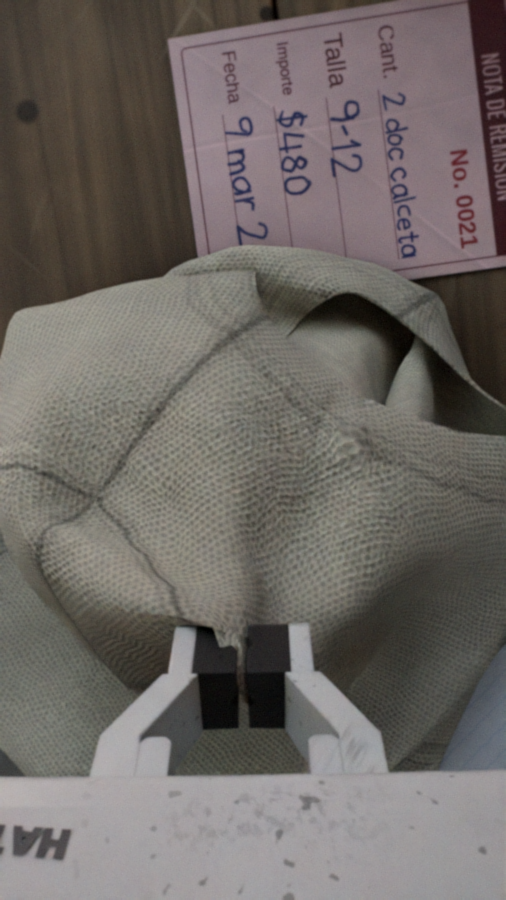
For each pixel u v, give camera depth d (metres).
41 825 0.095
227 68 0.243
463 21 0.236
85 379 0.188
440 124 0.241
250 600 0.154
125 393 0.185
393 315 0.221
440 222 0.244
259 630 0.146
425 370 0.226
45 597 0.190
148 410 0.183
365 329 0.228
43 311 0.216
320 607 0.164
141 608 0.149
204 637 0.144
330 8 0.240
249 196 0.248
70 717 0.246
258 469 0.173
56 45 0.247
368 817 0.095
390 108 0.242
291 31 0.240
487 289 0.246
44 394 0.188
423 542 0.181
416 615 0.223
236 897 0.086
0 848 0.092
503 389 0.249
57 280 0.256
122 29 0.245
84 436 0.184
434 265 0.246
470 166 0.242
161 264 0.253
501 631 0.229
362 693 0.244
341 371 0.206
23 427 0.185
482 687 0.260
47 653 0.247
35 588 0.194
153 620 0.150
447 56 0.238
